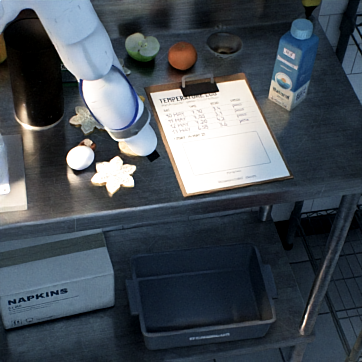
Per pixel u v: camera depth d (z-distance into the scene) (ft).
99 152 5.303
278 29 6.197
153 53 5.770
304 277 8.463
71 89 5.649
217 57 5.953
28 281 6.692
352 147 5.477
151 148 4.563
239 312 7.276
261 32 6.162
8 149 5.190
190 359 7.019
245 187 5.198
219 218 7.944
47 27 3.945
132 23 5.940
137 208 5.044
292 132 5.528
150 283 7.406
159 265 7.342
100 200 5.056
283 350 7.914
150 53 5.769
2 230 4.905
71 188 5.101
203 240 7.766
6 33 5.008
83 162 5.105
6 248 6.882
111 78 4.267
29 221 4.923
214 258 7.407
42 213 4.964
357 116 5.665
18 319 6.937
